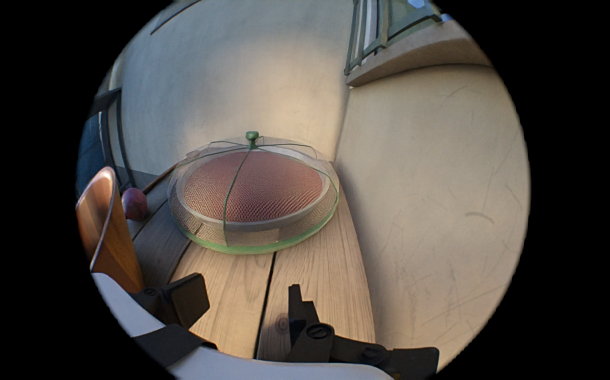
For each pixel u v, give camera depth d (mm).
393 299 119
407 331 65
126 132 482
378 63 153
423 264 97
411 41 60
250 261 173
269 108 521
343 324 111
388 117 206
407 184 155
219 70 405
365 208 273
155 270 102
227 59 377
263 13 238
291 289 68
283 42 349
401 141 172
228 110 520
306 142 599
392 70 150
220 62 381
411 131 147
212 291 120
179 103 469
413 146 144
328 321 115
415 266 108
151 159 659
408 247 130
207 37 274
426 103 107
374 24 183
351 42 266
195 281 58
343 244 223
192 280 56
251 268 164
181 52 283
